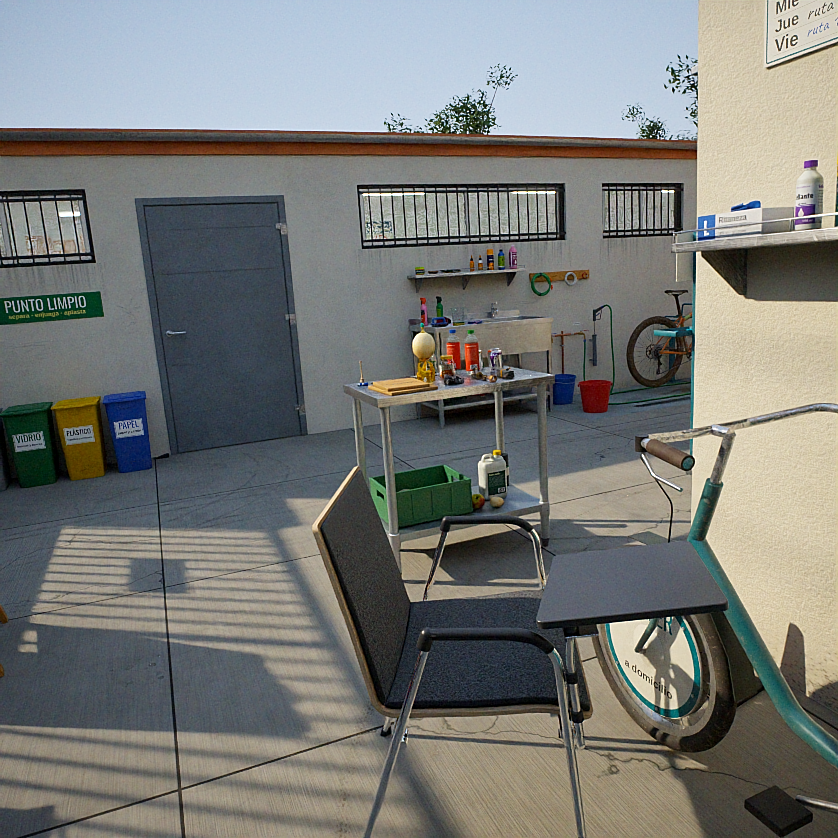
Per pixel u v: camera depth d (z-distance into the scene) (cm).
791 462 190.4
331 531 131.4
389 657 140.7
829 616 185.3
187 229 534.1
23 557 348.6
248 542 349.9
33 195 494.7
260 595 287.5
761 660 143.1
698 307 215.0
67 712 212.2
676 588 117.9
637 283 713.3
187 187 528.8
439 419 586.0
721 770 169.3
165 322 539.5
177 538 362.5
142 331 534.0
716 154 199.6
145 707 212.6
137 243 521.7
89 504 434.6
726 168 197.0
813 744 132.3
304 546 339.5
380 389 283.6
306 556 326.6
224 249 547.5
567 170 657.7
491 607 164.7
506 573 293.0
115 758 189.2
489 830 156.1
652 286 721.6
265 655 239.4
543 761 177.5
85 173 499.7
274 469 490.7
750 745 177.3
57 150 488.0
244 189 545.5
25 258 494.4
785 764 169.5
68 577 319.2
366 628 132.9
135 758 188.7
